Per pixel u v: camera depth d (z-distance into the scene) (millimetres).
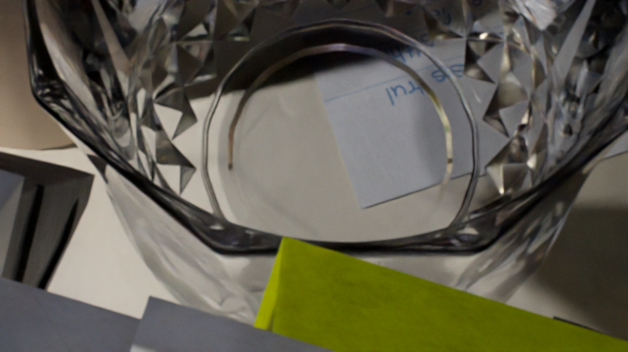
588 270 219
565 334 84
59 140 226
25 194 109
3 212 100
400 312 79
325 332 73
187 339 67
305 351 70
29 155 230
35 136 223
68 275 222
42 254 136
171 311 69
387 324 76
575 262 219
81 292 221
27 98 209
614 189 223
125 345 83
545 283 218
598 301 217
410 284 83
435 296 83
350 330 74
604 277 218
